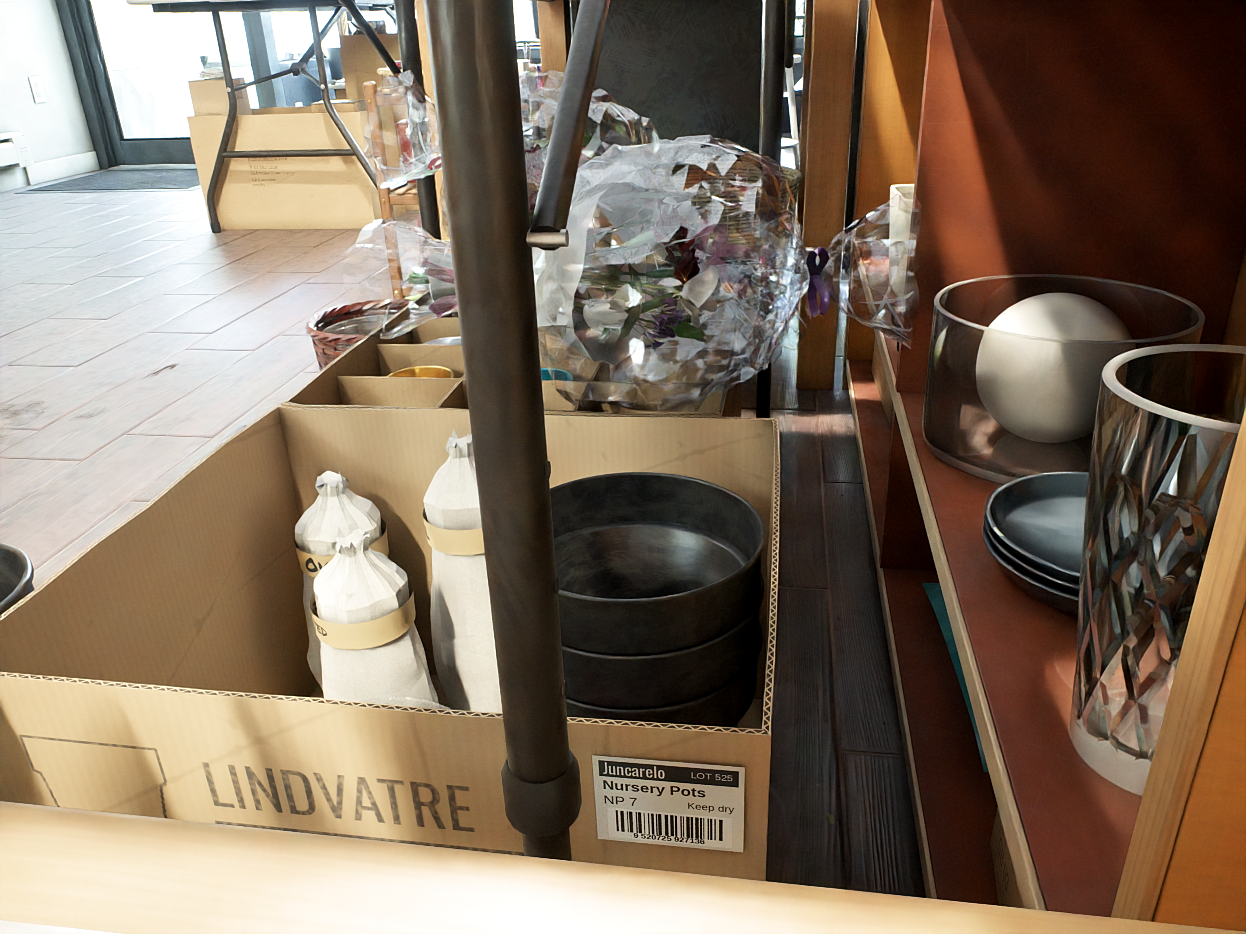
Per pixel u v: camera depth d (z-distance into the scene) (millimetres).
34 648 600
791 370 1792
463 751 488
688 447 830
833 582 1126
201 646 777
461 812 507
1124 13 784
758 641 723
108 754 533
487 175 298
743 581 658
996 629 588
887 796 819
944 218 875
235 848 130
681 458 835
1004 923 115
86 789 549
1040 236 868
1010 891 613
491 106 290
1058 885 417
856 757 863
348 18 5333
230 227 3276
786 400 1656
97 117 4799
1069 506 676
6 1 4292
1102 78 807
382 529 874
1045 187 850
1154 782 283
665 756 468
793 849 771
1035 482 685
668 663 645
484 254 308
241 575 832
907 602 980
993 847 672
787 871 752
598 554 802
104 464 1518
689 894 121
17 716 532
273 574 884
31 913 122
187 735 515
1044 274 882
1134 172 833
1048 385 746
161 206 3786
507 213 305
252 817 535
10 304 2462
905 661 892
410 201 1997
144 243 3118
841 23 1440
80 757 538
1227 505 244
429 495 796
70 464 1523
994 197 861
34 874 128
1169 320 882
